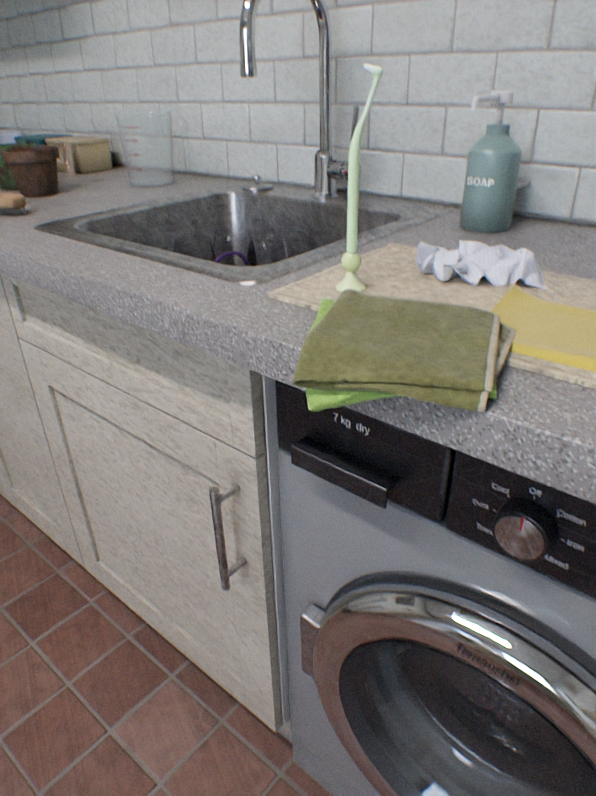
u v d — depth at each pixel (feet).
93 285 2.160
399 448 1.762
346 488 1.870
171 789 3.275
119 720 3.649
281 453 2.188
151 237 3.397
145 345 2.387
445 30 2.838
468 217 2.672
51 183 3.769
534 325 1.630
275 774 3.340
